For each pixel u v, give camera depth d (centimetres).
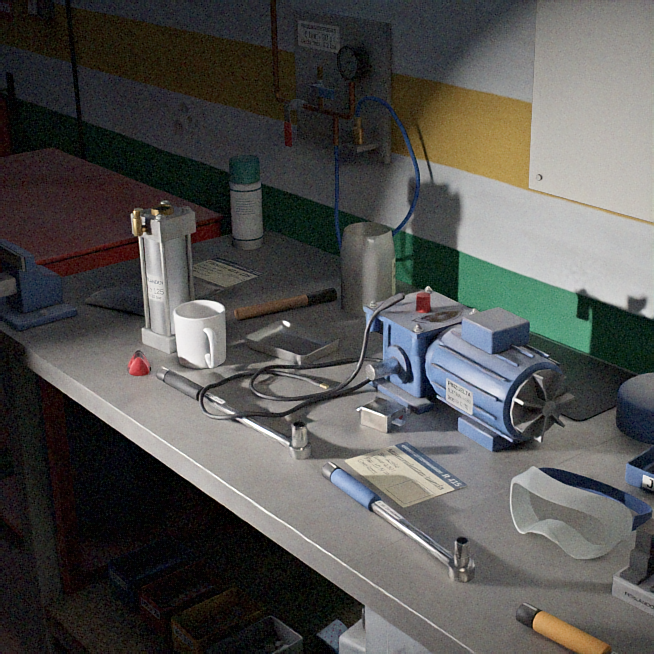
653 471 164.1
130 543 290.8
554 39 187.5
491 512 156.1
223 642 228.7
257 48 253.4
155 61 287.3
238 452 172.5
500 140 204.9
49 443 265.4
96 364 201.9
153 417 183.3
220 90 268.5
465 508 157.1
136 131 303.3
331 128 238.3
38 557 248.3
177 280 202.3
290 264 245.4
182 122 284.8
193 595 249.4
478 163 210.5
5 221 272.0
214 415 180.4
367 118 228.8
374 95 225.5
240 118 265.1
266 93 255.0
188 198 291.6
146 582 249.3
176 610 239.6
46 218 273.4
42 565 249.5
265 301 226.7
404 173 226.6
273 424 180.3
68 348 208.3
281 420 181.4
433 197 222.0
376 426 177.6
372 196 235.9
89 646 239.7
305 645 238.5
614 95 181.1
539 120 194.1
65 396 278.2
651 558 136.2
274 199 262.8
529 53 194.9
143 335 208.5
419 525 153.6
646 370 192.6
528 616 132.4
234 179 249.1
